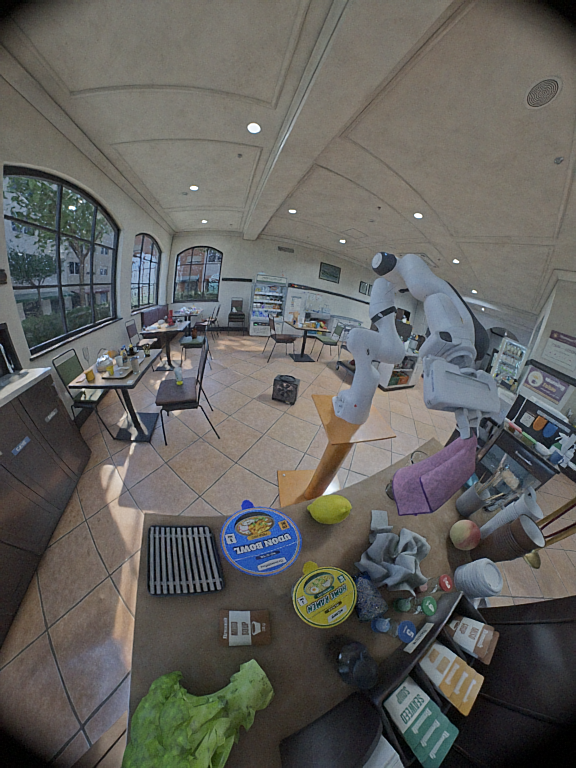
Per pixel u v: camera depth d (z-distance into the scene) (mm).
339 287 5700
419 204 1111
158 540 174
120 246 1395
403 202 1235
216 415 1831
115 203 847
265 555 178
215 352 3521
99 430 1086
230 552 172
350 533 266
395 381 2904
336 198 1727
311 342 5215
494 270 1311
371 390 652
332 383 2924
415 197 1022
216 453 1372
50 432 408
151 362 1203
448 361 218
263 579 166
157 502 786
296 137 563
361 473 1326
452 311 217
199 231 3467
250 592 138
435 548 172
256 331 4888
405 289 536
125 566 307
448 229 1251
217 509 904
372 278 5869
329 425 689
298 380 2193
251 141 691
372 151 619
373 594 107
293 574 180
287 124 479
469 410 173
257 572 147
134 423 1293
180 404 1250
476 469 771
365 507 329
